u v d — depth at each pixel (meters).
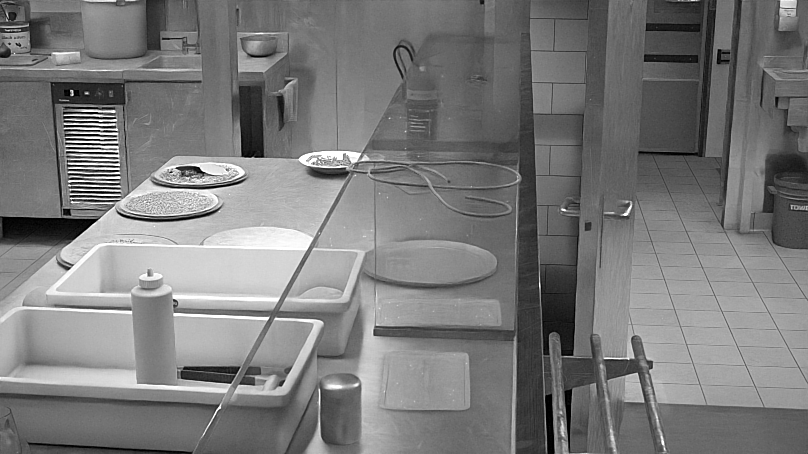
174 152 5.938
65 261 2.929
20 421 2.020
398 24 6.308
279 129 5.944
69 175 6.036
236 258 2.683
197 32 6.290
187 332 2.283
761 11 6.061
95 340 2.310
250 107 6.480
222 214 3.371
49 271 2.897
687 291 5.522
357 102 6.443
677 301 5.396
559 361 2.565
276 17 6.356
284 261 2.676
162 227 3.249
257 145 6.548
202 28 5.292
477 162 2.143
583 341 3.003
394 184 2.010
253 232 3.177
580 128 4.071
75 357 2.325
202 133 5.898
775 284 5.617
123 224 3.275
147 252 2.694
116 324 2.295
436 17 6.280
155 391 1.961
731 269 5.824
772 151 6.314
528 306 1.460
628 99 3.461
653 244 6.204
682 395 4.441
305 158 3.875
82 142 5.974
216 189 3.629
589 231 2.923
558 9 3.968
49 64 6.000
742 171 6.358
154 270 2.705
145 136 5.929
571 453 3.012
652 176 7.556
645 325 5.114
